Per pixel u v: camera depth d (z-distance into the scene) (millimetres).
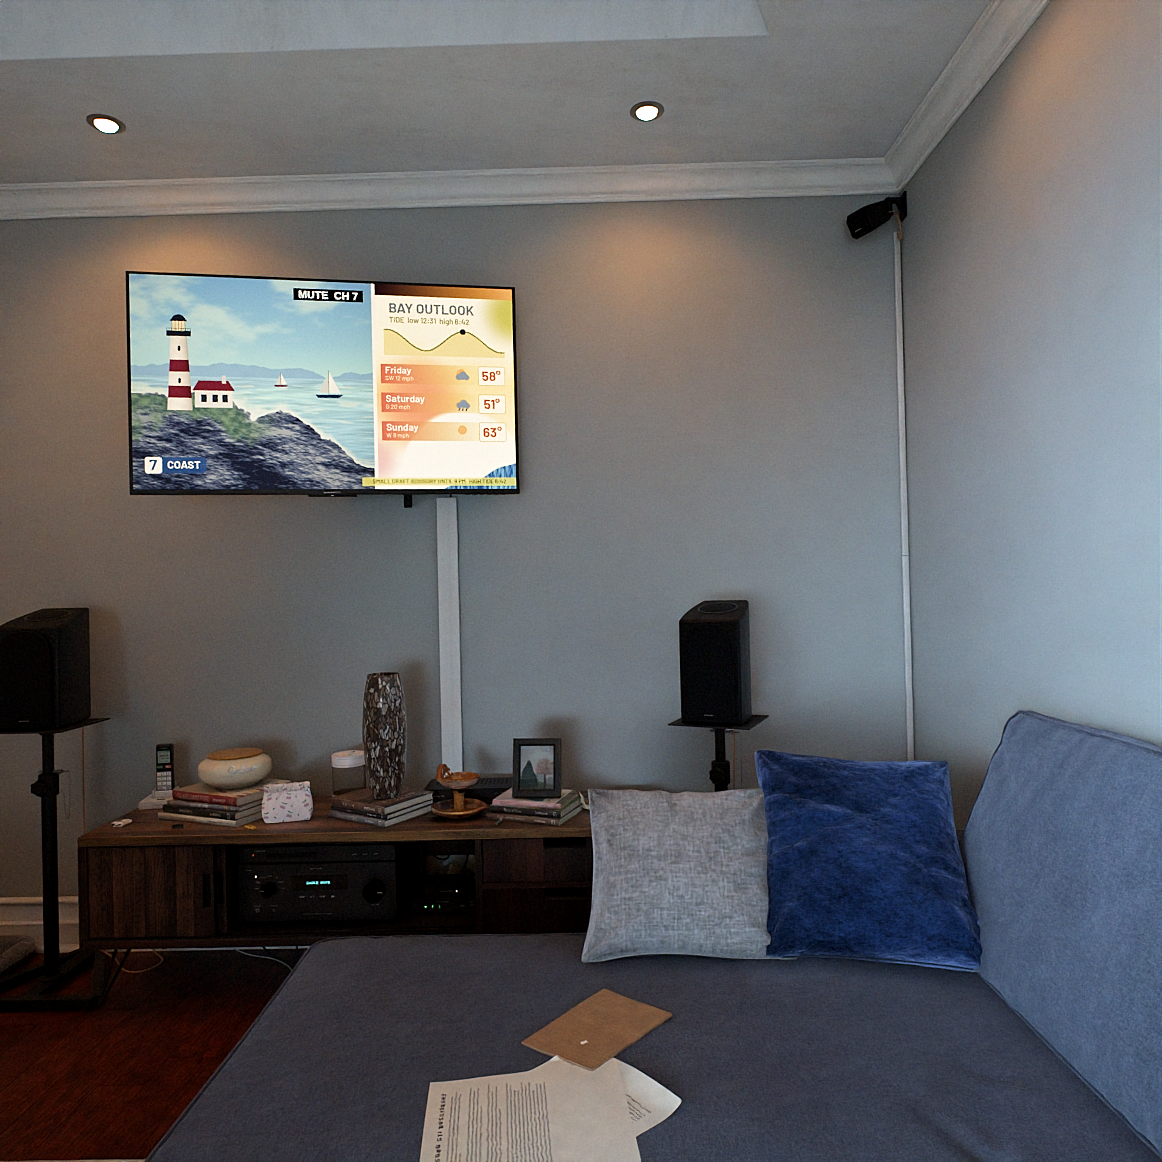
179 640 2621
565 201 2607
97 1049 2026
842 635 2593
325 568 2617
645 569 2603
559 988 1468
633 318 2610
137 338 2331
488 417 2507
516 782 2258
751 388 2603
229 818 2229
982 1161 1023
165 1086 1867
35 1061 1980
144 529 2625
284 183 2573
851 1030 1321
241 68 2030
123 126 2262
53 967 2328
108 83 2077
